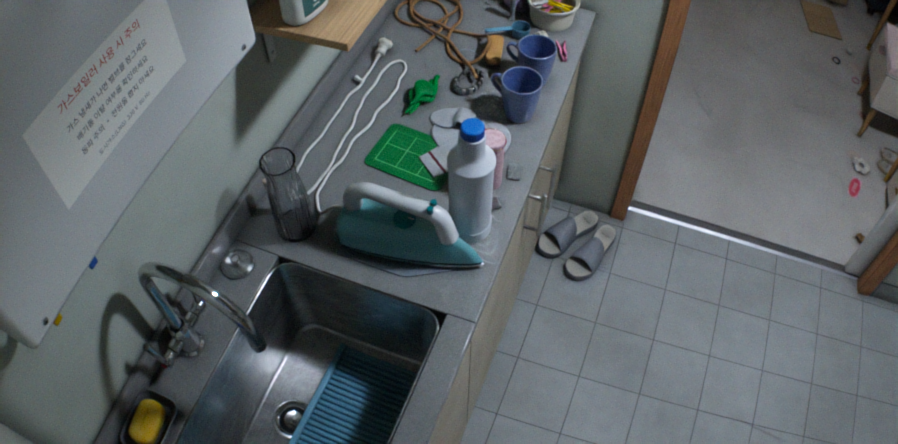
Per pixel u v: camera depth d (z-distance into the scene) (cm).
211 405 116.4
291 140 143.9
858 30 318.2
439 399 113.3
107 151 56.2
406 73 160.9
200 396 112.5
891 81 237.4
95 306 94.8
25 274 48.8
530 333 214.6
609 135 211.7
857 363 203.5
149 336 112.1
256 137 131.7
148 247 105.9
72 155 51.5
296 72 139.5
